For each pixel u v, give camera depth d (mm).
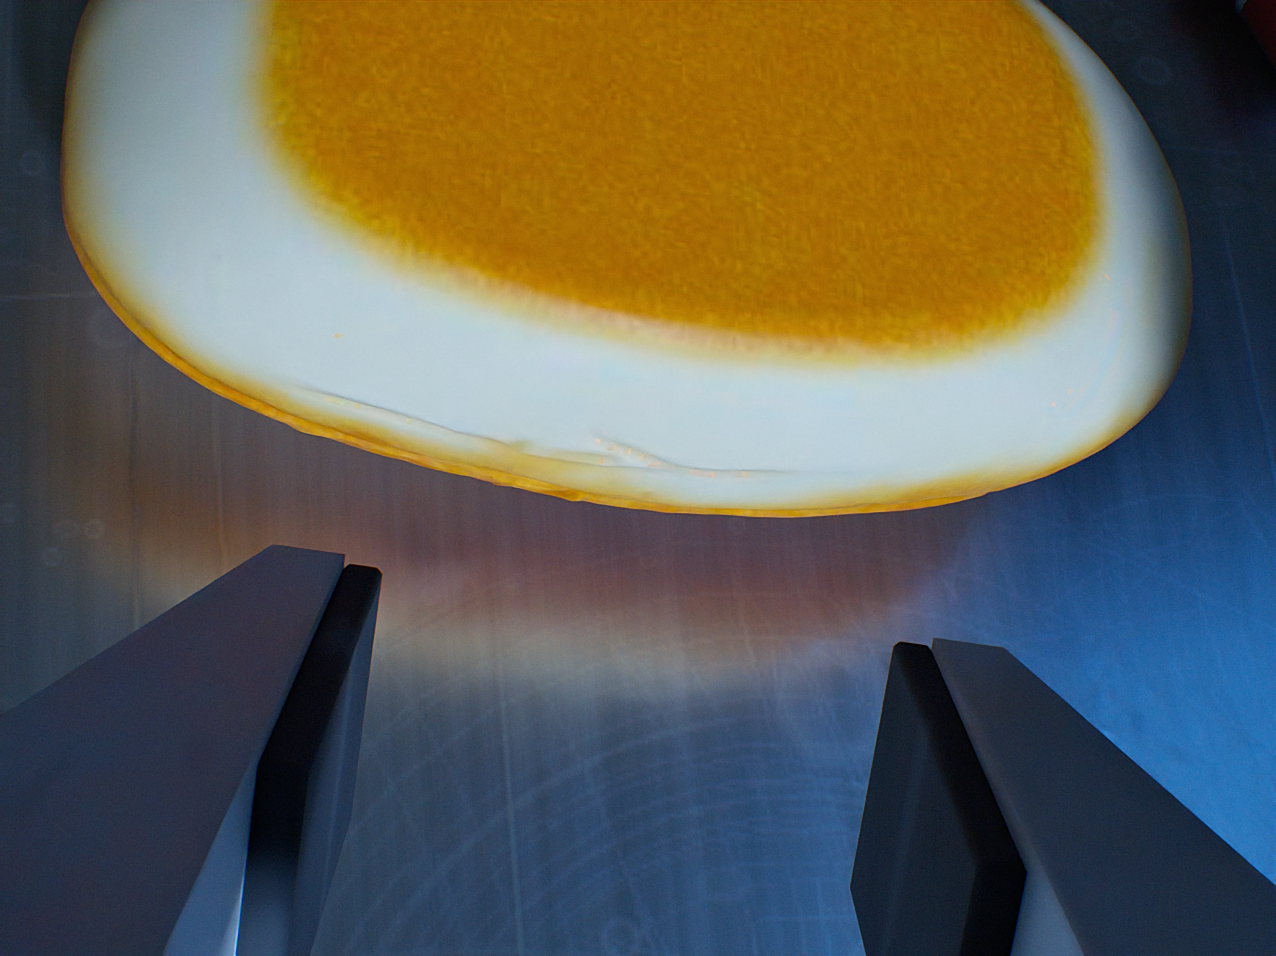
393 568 327
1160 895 94
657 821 322
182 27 294
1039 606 351
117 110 294
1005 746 111
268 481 327
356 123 286
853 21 312
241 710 100
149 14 297
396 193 284
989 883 98
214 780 91
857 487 310
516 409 292
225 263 285
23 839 82
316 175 284
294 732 101
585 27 300
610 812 321
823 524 347
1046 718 117
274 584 120
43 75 342
